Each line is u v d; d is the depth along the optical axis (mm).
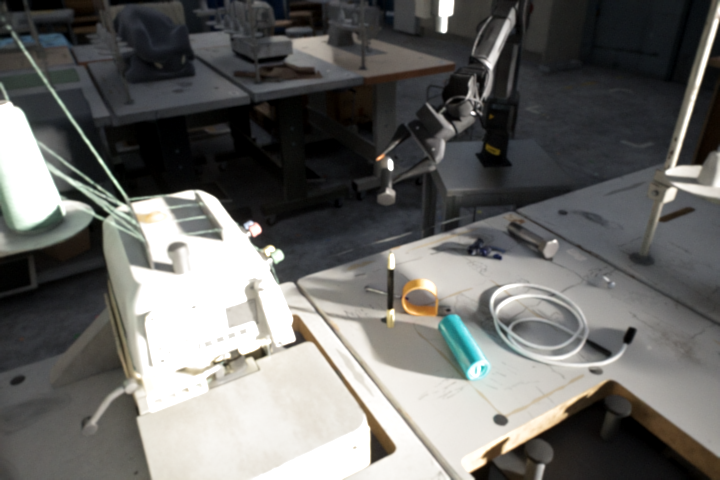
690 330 897
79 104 2214
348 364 843
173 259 560
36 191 701
